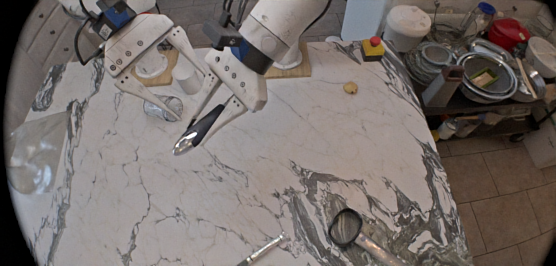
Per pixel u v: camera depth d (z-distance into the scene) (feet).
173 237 2.050
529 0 4.209
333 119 2.647
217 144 2.502
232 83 1.199
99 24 1.030
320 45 3.229
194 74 2.624
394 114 2.677
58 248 1.949
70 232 2.034
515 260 4.300
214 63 1.244
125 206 2.177
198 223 2.113
